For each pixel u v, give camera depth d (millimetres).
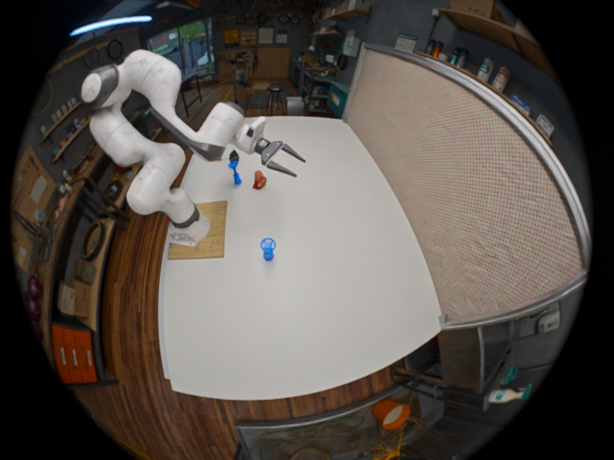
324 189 873
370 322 533
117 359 460
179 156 399
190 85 4131
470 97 304
